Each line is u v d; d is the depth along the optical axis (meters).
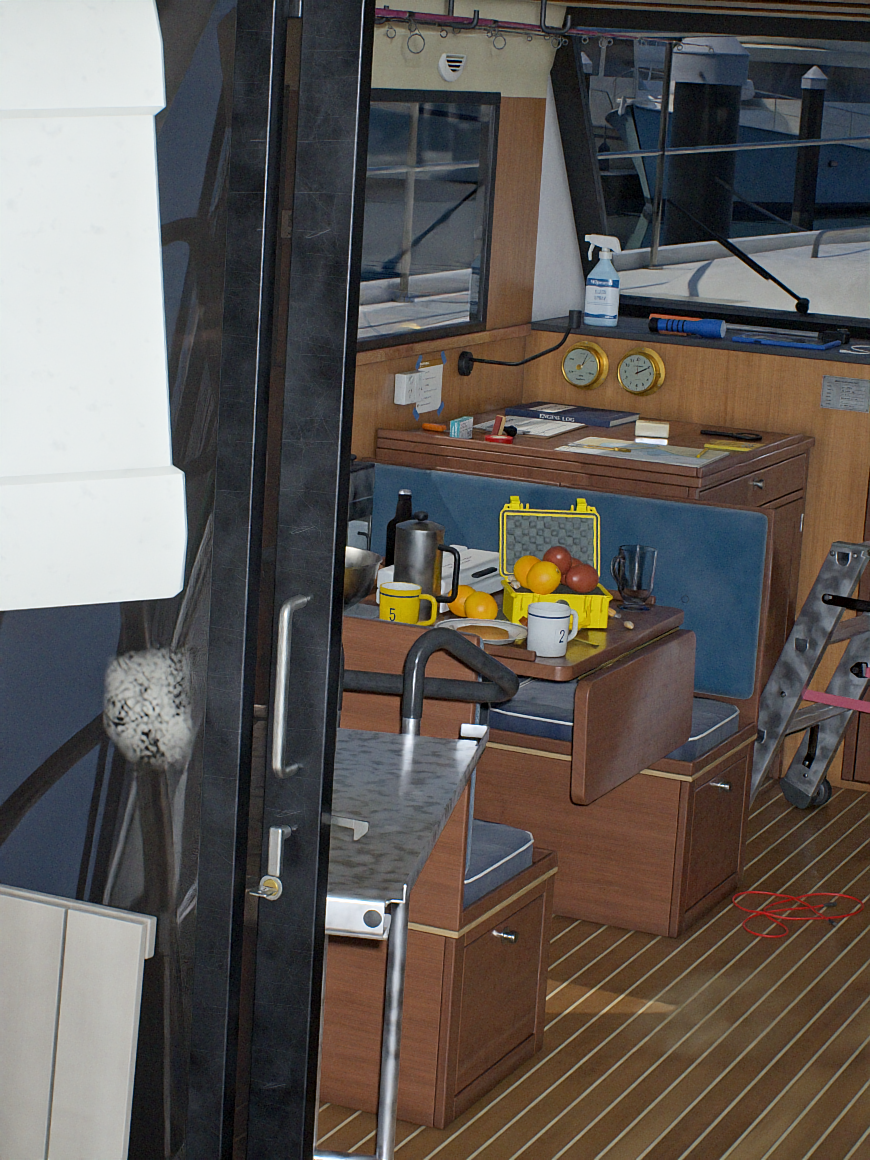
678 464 6.225
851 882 6.171
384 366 6.385
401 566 5.195
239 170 2.671
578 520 5.401
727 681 5.974
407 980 4.581
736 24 6.756
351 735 3.628
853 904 6.006
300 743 2.782
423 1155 4.488
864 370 6.805
